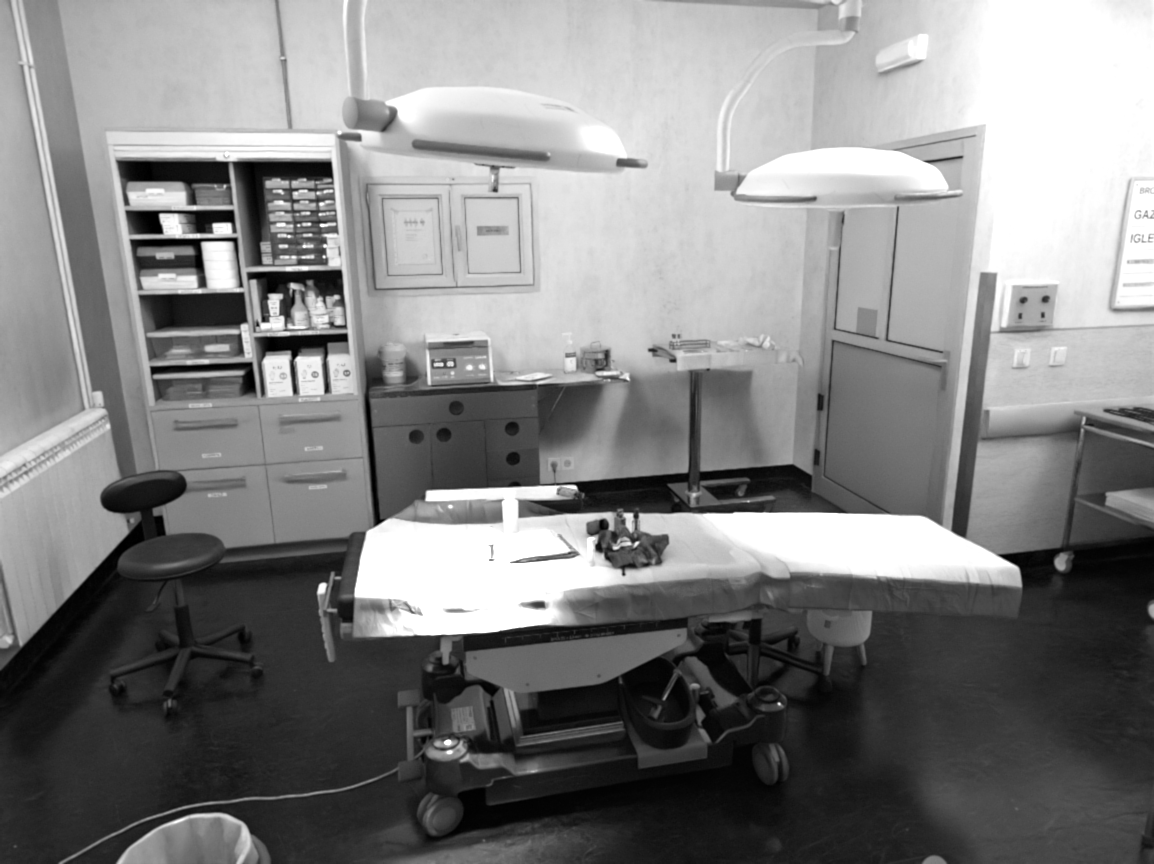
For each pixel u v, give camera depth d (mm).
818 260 4966
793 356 4508
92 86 4058
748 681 2867
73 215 3948
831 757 2591
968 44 3542
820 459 5098
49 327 3601
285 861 2192
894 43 4064
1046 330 3662
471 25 4372
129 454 4479
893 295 4240
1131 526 4069
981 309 3574
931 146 3825
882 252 4311
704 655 2819
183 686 3058
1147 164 3561
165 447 3966
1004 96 3353
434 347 4368
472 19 4366
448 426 4396
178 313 4390
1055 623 3445
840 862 2160
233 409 3992
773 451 5443
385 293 4615
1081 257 3606
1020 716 2793
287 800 2430
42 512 3153
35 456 3129
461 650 3293
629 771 2350
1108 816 2314
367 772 2551
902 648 3258
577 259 4821
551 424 5046
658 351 4659
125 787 2498
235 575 4059
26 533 3016
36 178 3576
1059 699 2891
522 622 2145
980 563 2533
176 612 3054
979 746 2635
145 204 3753
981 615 2487
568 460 5121
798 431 5385
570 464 5131
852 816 2329
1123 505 3597
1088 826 2277
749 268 5076
